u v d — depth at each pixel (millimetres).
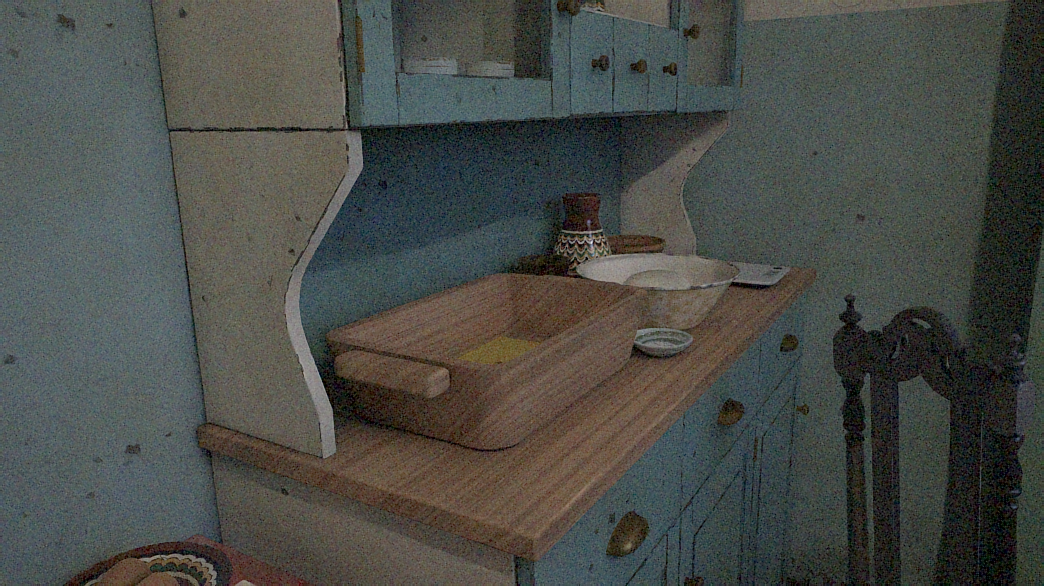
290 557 868
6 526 724
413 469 771
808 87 1622
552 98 953
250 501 887
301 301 994
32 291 721
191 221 832
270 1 697
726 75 1642
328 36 668
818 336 1724
